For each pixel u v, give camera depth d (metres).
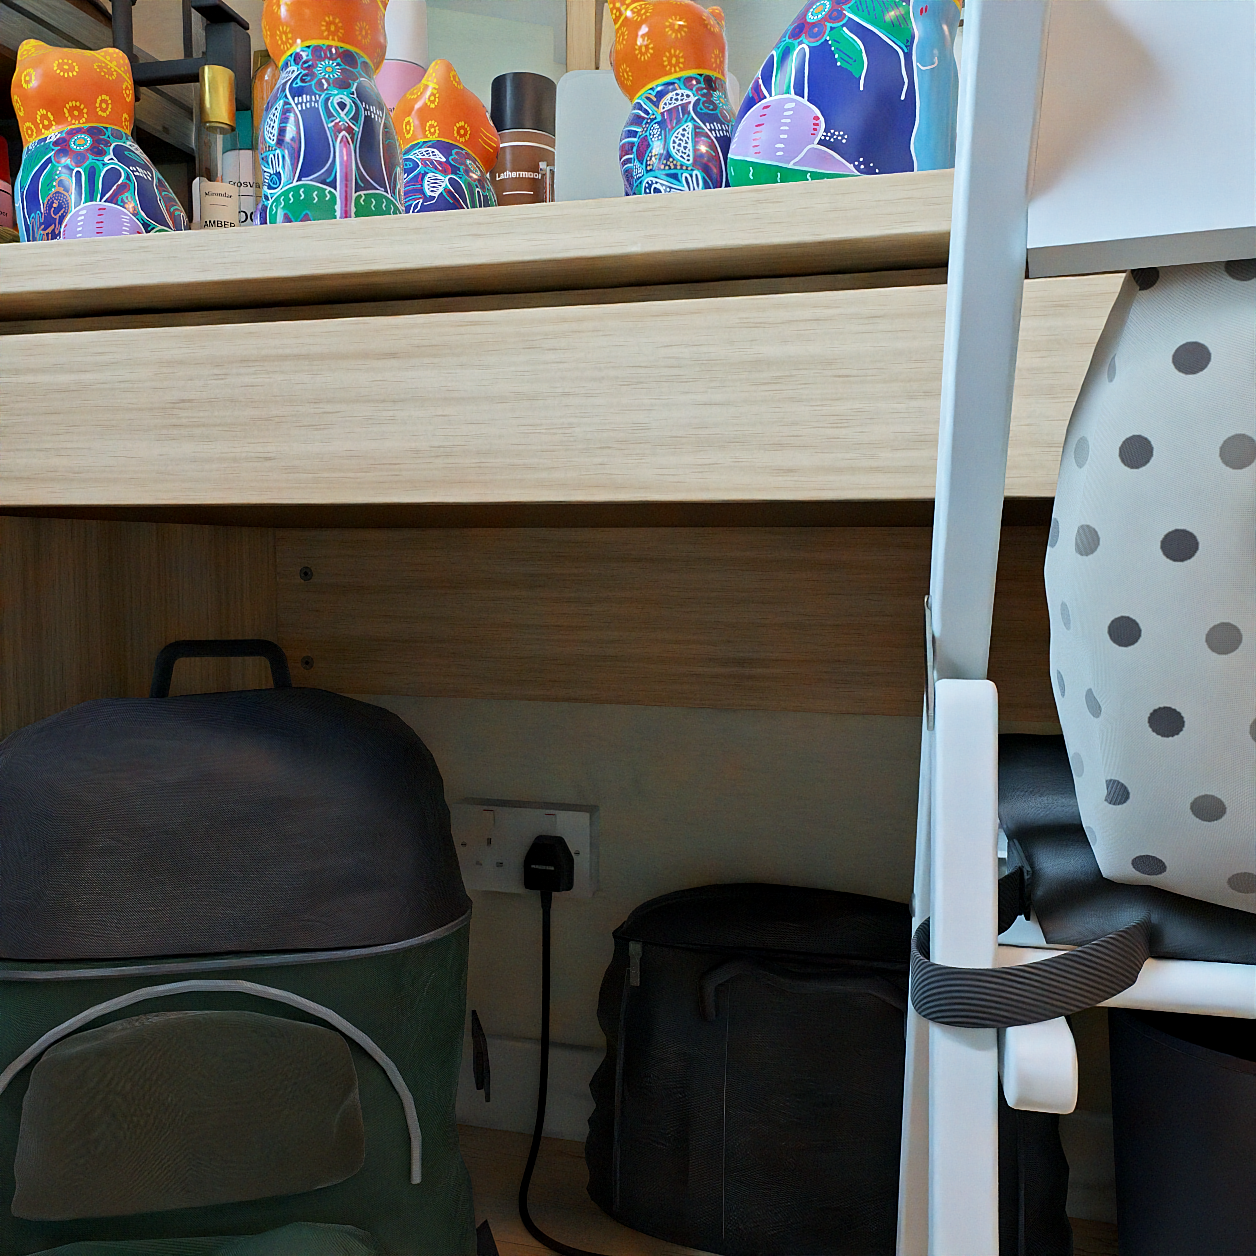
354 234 0.544
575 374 0.531
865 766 1.077
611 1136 1.010
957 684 0.423
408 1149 0.695
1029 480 0.481
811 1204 0.945
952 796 0.416
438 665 1.117
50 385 0.609
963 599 0.438
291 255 0.553
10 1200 0.644
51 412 0.609
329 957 0.672
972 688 0.421
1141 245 0.347
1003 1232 0.911
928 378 0.490
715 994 0.951
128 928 0.654
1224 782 0.368
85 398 0.603
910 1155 0.648
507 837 1.142
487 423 0.544
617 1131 1.000
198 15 1.167
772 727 1.099
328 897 0.682
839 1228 0.943
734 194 0.495
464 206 0.729
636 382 0.524
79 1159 0.630
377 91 0.619
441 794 0.766
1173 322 0.358
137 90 0.871
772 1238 0.959
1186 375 0.354
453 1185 0.722
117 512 0.736
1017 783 0.612
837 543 1.008
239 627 1.101
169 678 0.777
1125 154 0.344
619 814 1.145
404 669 1.128
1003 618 0.975
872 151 0.522
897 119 0.520
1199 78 0.335
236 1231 0.660
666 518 0.792
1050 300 0.475
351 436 0.564
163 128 1.120
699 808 1.123
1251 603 0.354
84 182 0.703
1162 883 0.397
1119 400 0.366
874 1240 0.935
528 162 0.930
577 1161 1.126
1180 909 0.421
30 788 0.658
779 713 1.096
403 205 0.620
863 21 0.515
